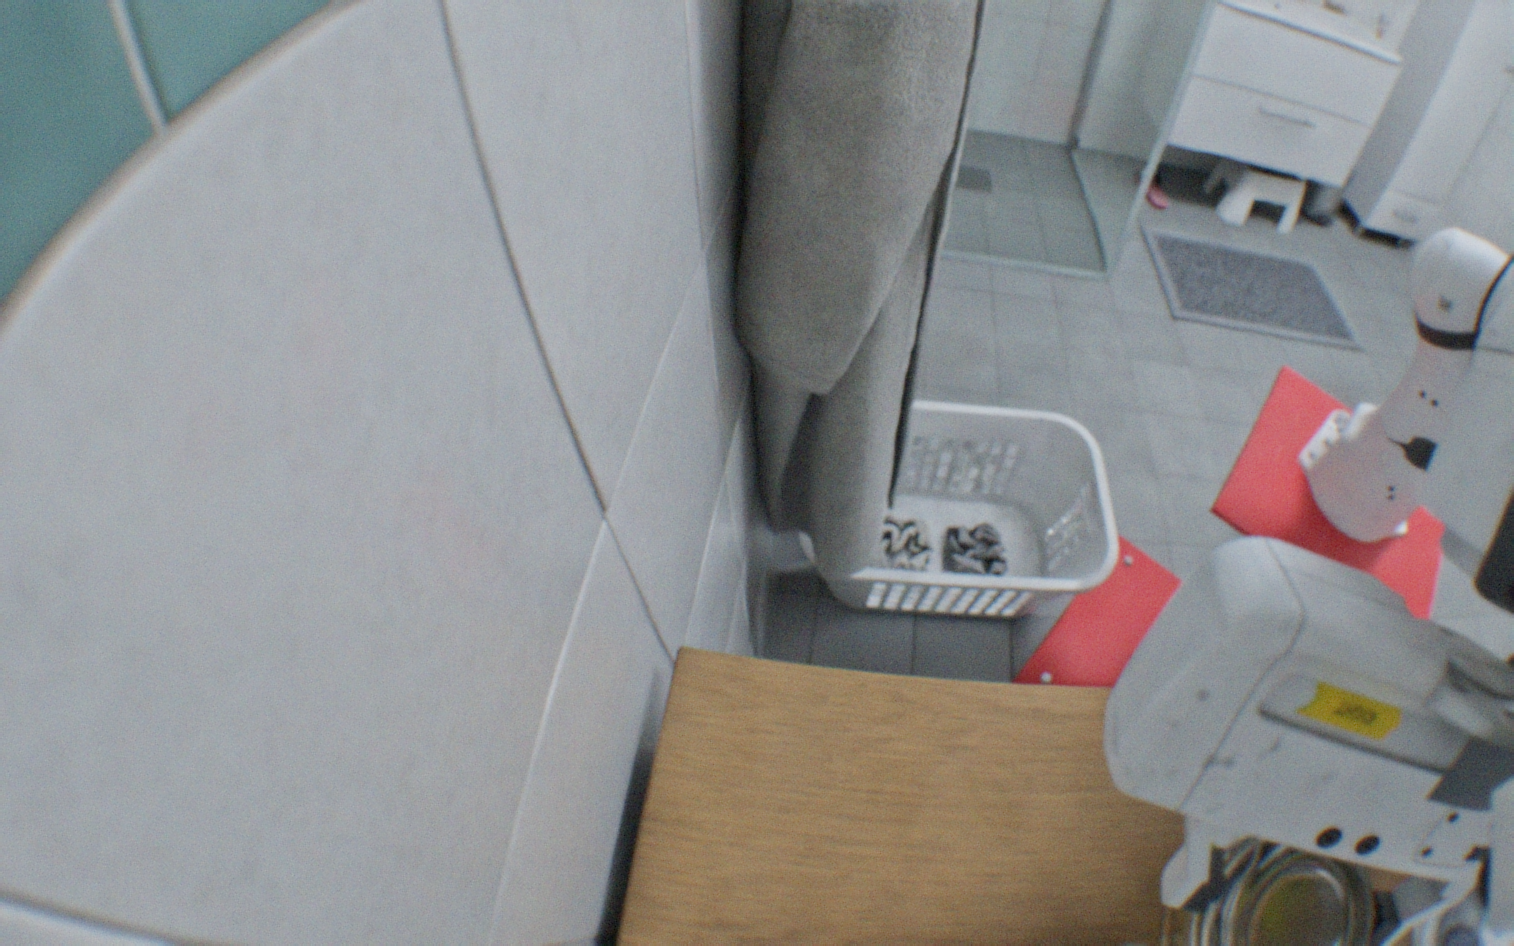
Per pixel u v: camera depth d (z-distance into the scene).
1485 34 1.672
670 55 0.317
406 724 0.151
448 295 0.165
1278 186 2.315
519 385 0.214
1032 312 1.965
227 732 0.086
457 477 0.179
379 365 0.139
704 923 0.307
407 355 0.150
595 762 0.312
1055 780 0.375
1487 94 1.835
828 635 1.286
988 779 0.375
